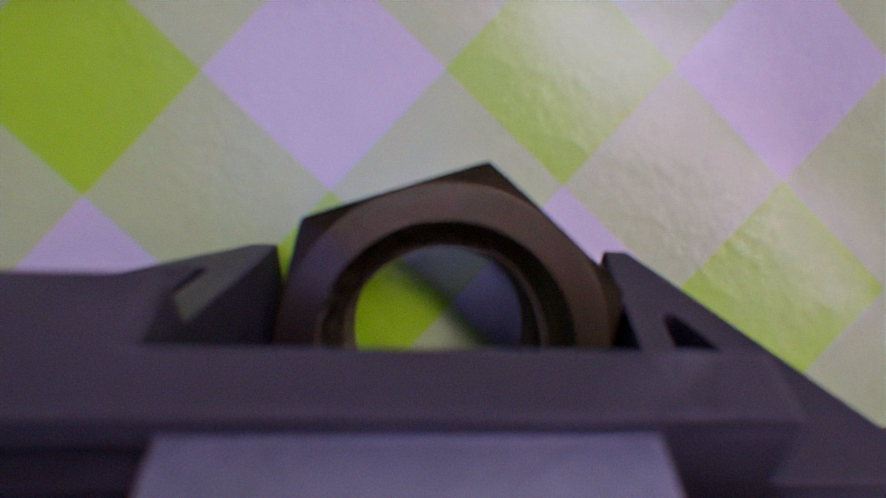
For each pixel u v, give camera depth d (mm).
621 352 52
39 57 112
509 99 120
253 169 117
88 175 115
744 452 51
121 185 115
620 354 52
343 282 89
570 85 120
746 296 127
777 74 124
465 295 122
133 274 56
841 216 127
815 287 128
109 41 113
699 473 53
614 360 51
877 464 74
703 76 122
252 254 93
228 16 114
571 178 122
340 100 117
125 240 116
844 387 131
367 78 117
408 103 118
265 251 96
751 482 54
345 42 116
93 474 51
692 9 121
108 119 114
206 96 115
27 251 115
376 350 51
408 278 121
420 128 119
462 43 118
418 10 117
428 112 119
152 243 117
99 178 115
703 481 54
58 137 114
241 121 116
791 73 124
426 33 117
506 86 120
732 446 50
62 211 115
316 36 116
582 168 122
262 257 92
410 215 87
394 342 122
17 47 112
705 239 125
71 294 53
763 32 123
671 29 121
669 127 123
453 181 88
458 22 118
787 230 127
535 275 92
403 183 120
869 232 128
